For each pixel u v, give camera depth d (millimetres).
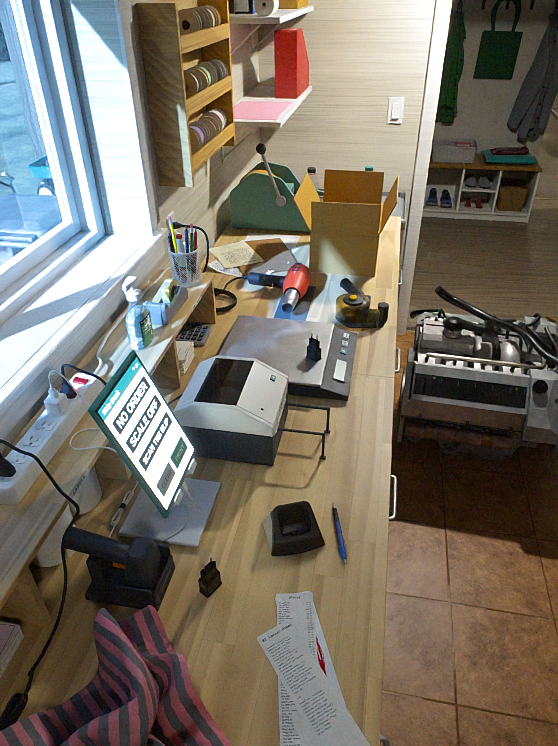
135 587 906
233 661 857
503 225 4745
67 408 1052
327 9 2487
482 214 4834
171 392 1411
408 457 2491
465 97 4675
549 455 2489
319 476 1170
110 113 1442
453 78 4478
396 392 2877
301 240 2208
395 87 2610
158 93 1506
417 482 2368
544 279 3906
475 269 4052
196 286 1538
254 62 2585
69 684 832
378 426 1297
